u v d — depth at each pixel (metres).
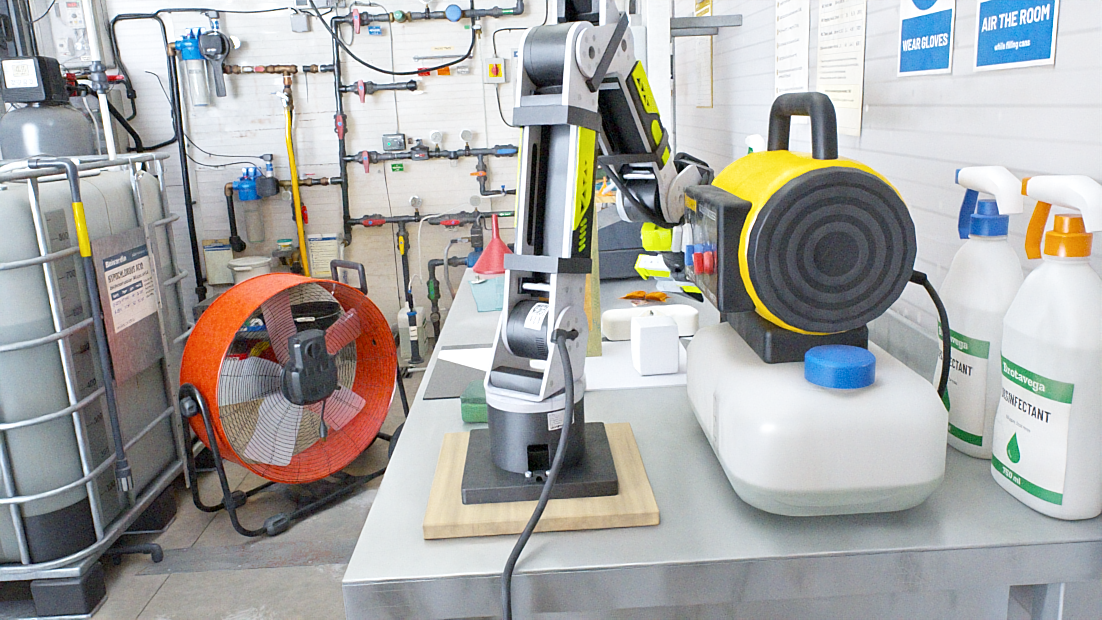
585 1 0.806
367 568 0.674
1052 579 0.675
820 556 0.665
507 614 0.637
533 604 0.667
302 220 4.358
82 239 2.127
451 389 1.085
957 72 0.982
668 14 1.811
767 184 0.717
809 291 0.711
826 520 0.714
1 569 2.091
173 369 2.750
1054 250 0.681
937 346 1.001
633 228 1.675
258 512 2.674
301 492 2.801
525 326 0.773
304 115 4.293
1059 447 0.682
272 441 2.640
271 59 4.224
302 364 2.529
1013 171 0.878
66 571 2.118
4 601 2.239
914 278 0.767
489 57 4.250
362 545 0.710
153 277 2.522
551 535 0.711
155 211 2.680
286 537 2.506
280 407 2.576
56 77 3.625
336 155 4.346
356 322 2.830
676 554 0.672
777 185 0.708
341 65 4.239
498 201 4.425
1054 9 0.791
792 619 0.746
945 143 1.020
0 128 3.552
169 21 4.165
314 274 4.467
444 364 1.192
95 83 2.589
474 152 4.273
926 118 1.065
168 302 2.739
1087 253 0.675
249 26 4.183
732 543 0.684
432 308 4.300
